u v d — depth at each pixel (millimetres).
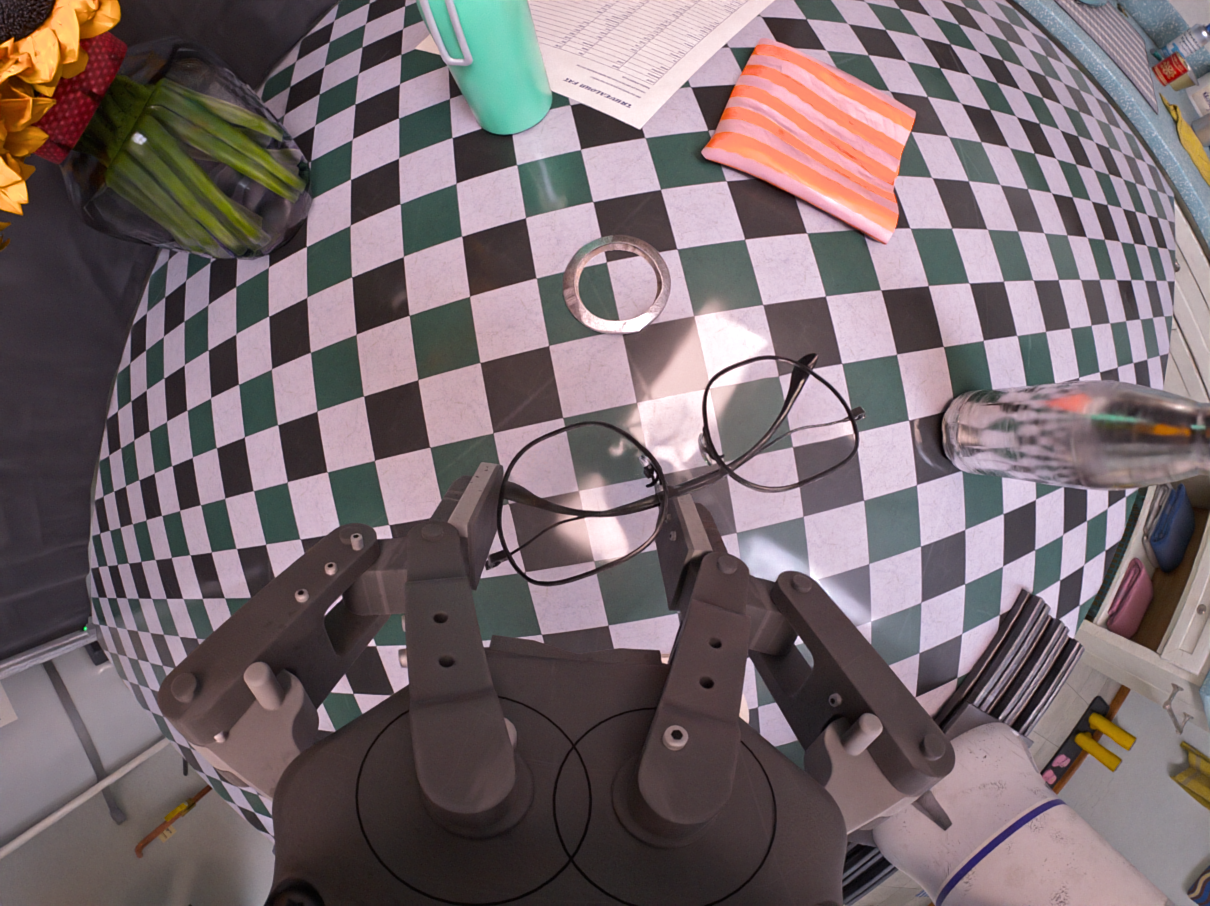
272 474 321
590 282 300
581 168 296
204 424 324
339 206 306
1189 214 251
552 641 314
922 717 54
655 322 299
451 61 195
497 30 180
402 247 305
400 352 309
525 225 300
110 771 448
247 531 326
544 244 300
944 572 296
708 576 90
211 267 317
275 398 317
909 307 288
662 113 290
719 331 297
